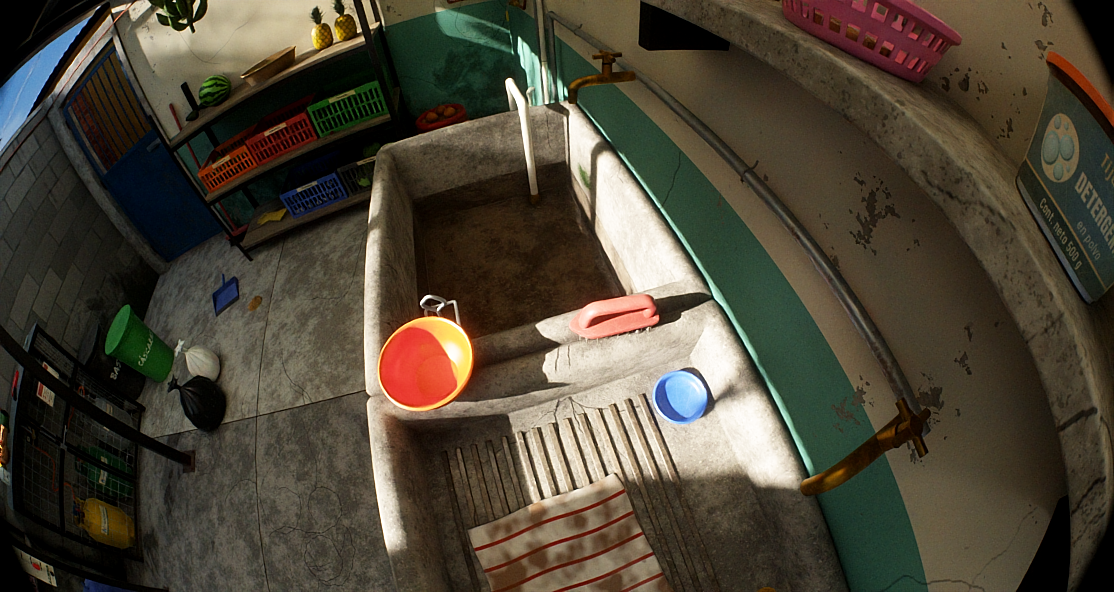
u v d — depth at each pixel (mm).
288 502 1240
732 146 537
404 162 1178
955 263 216
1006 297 85
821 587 393
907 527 280
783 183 452
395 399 563
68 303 977
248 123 1771
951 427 231
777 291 537
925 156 119
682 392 738
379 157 1099
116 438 1115
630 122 881
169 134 1458
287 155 1711
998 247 86
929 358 266
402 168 1194
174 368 1639
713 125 565
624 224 977
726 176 583
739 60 434
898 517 301
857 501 391
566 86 1286
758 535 557
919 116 116
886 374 298
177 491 1174
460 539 594
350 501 1266
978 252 100
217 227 2280
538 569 559
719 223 652
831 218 383
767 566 517
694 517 597
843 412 424
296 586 1015
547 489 651
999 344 168
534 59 1617
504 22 1917
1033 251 64
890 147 141
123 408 1357
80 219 1111
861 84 142
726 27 230
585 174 1190
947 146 103
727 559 540
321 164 2279
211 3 997
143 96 1107
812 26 171
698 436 686
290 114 1794
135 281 1850
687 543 570
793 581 470
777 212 431
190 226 2126
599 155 1023
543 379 662
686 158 690
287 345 1710
